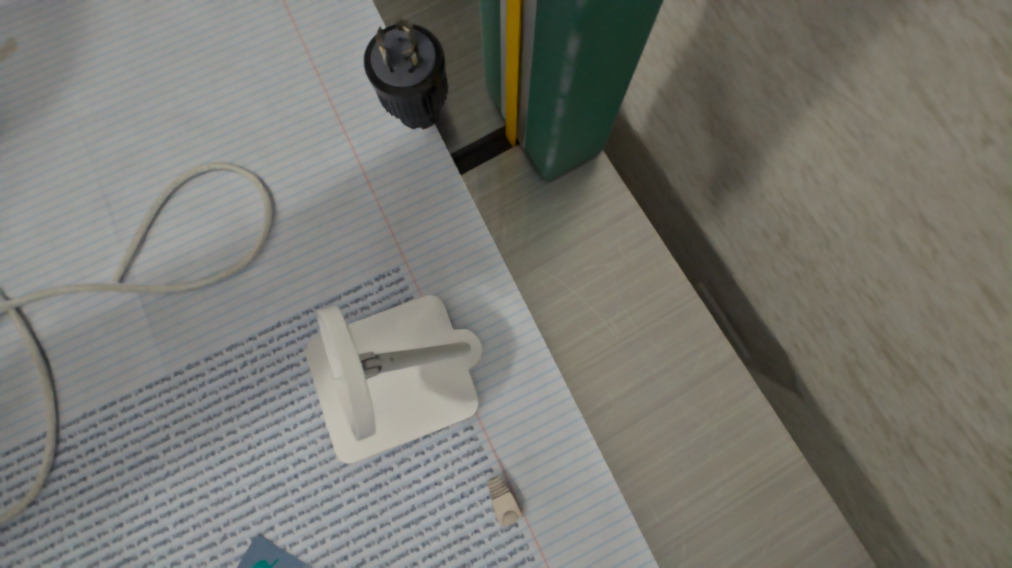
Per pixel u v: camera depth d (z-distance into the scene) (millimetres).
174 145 369
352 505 321
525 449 328
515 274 351
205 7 391
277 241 355
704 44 466
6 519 315
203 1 392
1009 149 287
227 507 320
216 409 332
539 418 332
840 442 598
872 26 321
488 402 334
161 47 384
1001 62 270
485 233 356
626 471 326
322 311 231
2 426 330
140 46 384
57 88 377
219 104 375
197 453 327
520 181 364
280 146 369
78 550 315
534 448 328
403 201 361
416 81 311
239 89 378
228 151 368
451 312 345
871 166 373
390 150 368
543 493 323
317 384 329
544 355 340
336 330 218
